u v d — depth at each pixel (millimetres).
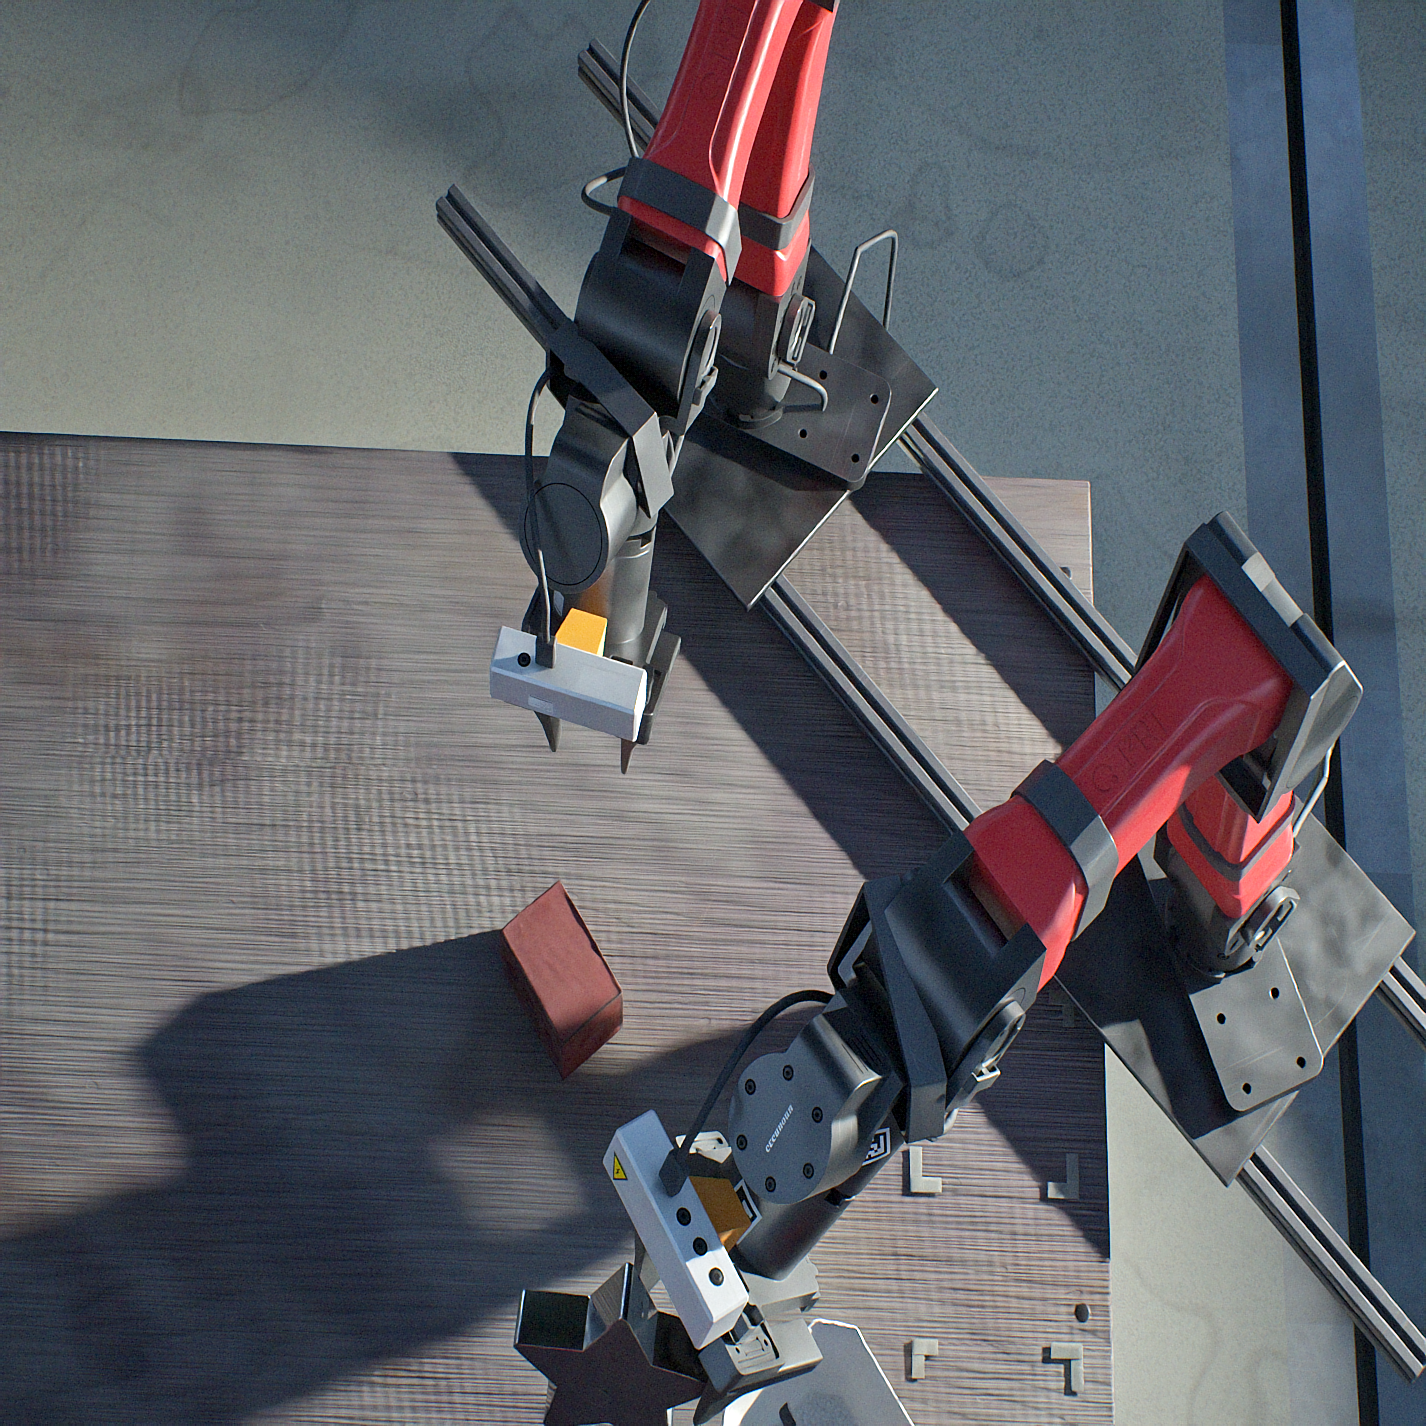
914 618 2039
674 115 1679
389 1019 1930
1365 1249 2582
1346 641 2769
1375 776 2722
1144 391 2856
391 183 2915
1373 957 1933
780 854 1976
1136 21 3004
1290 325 2885
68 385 2828
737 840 1979
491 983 1940
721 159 1674
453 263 2885
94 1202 1882
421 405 2830
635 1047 1927
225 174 2914
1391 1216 2578
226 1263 1871
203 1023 1925
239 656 2016
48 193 2901
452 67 2964
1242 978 1915
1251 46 2997
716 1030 1933
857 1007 1440
